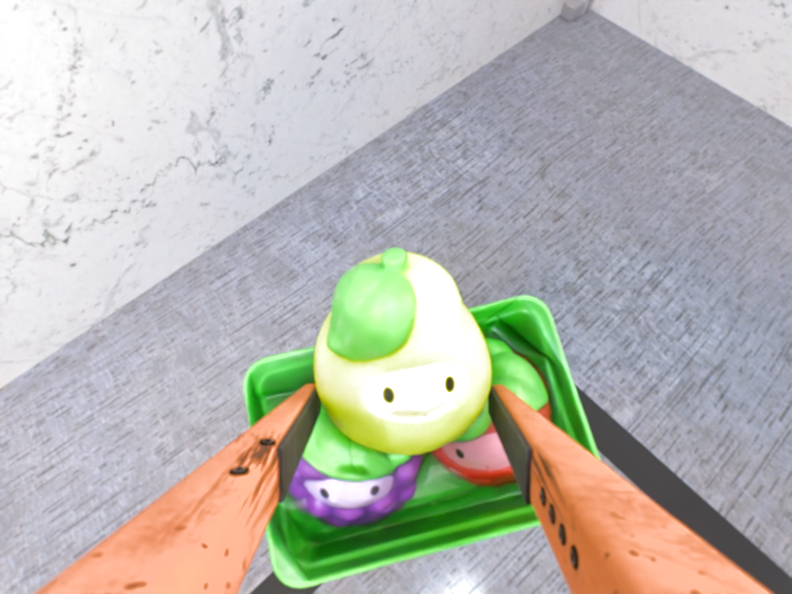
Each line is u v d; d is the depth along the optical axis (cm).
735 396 41.9
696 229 49.6
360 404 14.1
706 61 58.6
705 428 40.7
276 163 46.1
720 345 44.0
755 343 44.2
